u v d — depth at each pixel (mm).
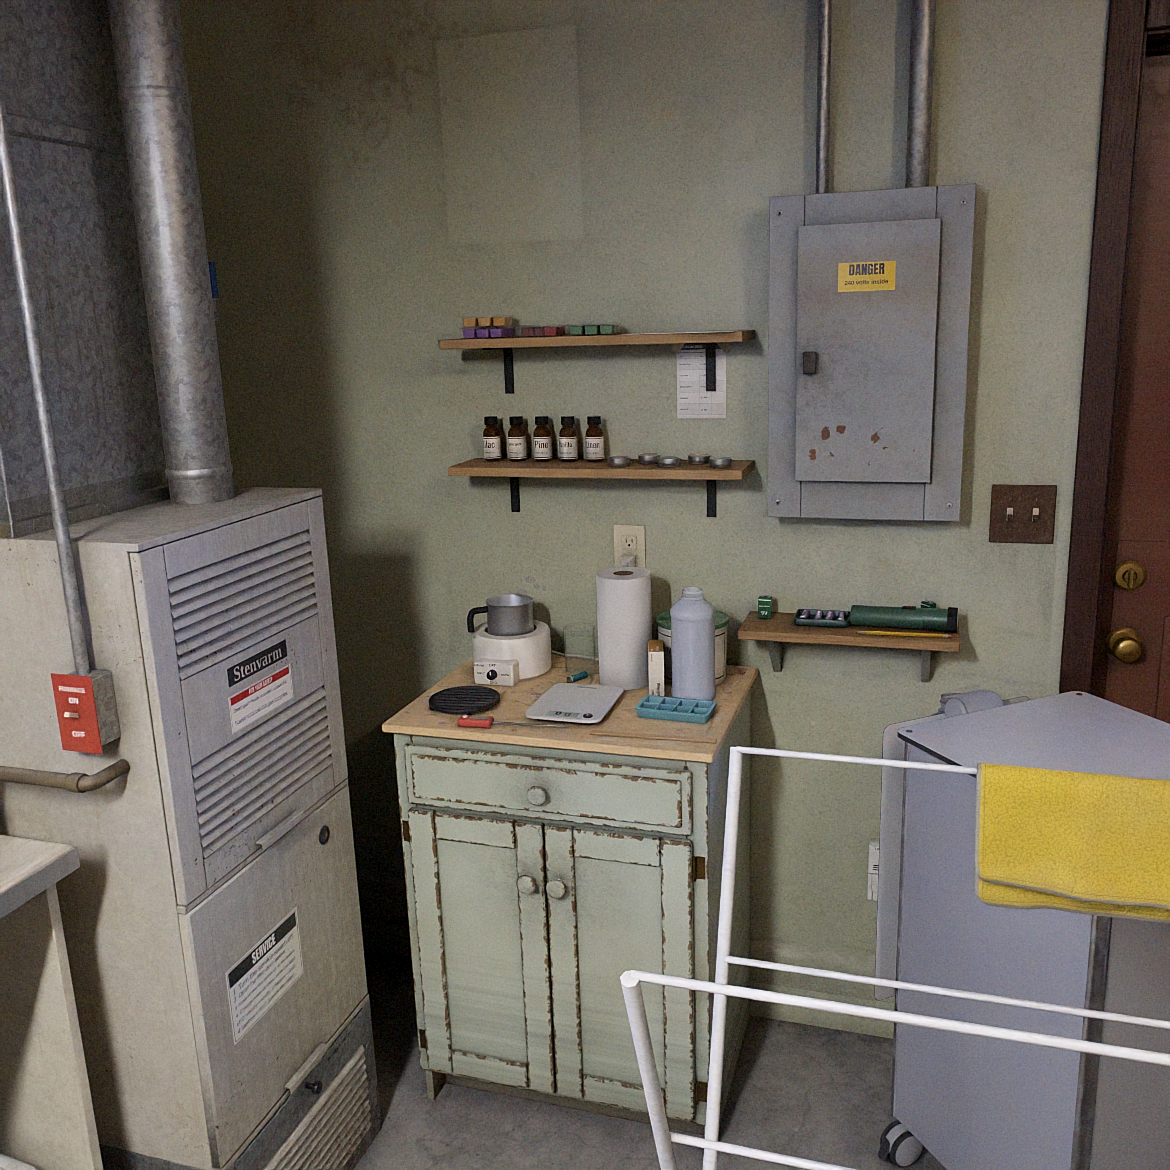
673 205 2132
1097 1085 1614
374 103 2269
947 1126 1912
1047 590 2088
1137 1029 1624
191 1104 1677
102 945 1654
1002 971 1731
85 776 1495
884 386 1978
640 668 2174
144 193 1652
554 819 1978
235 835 1686
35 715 1584
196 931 1607
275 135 2354
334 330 2421
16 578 1532
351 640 2602
